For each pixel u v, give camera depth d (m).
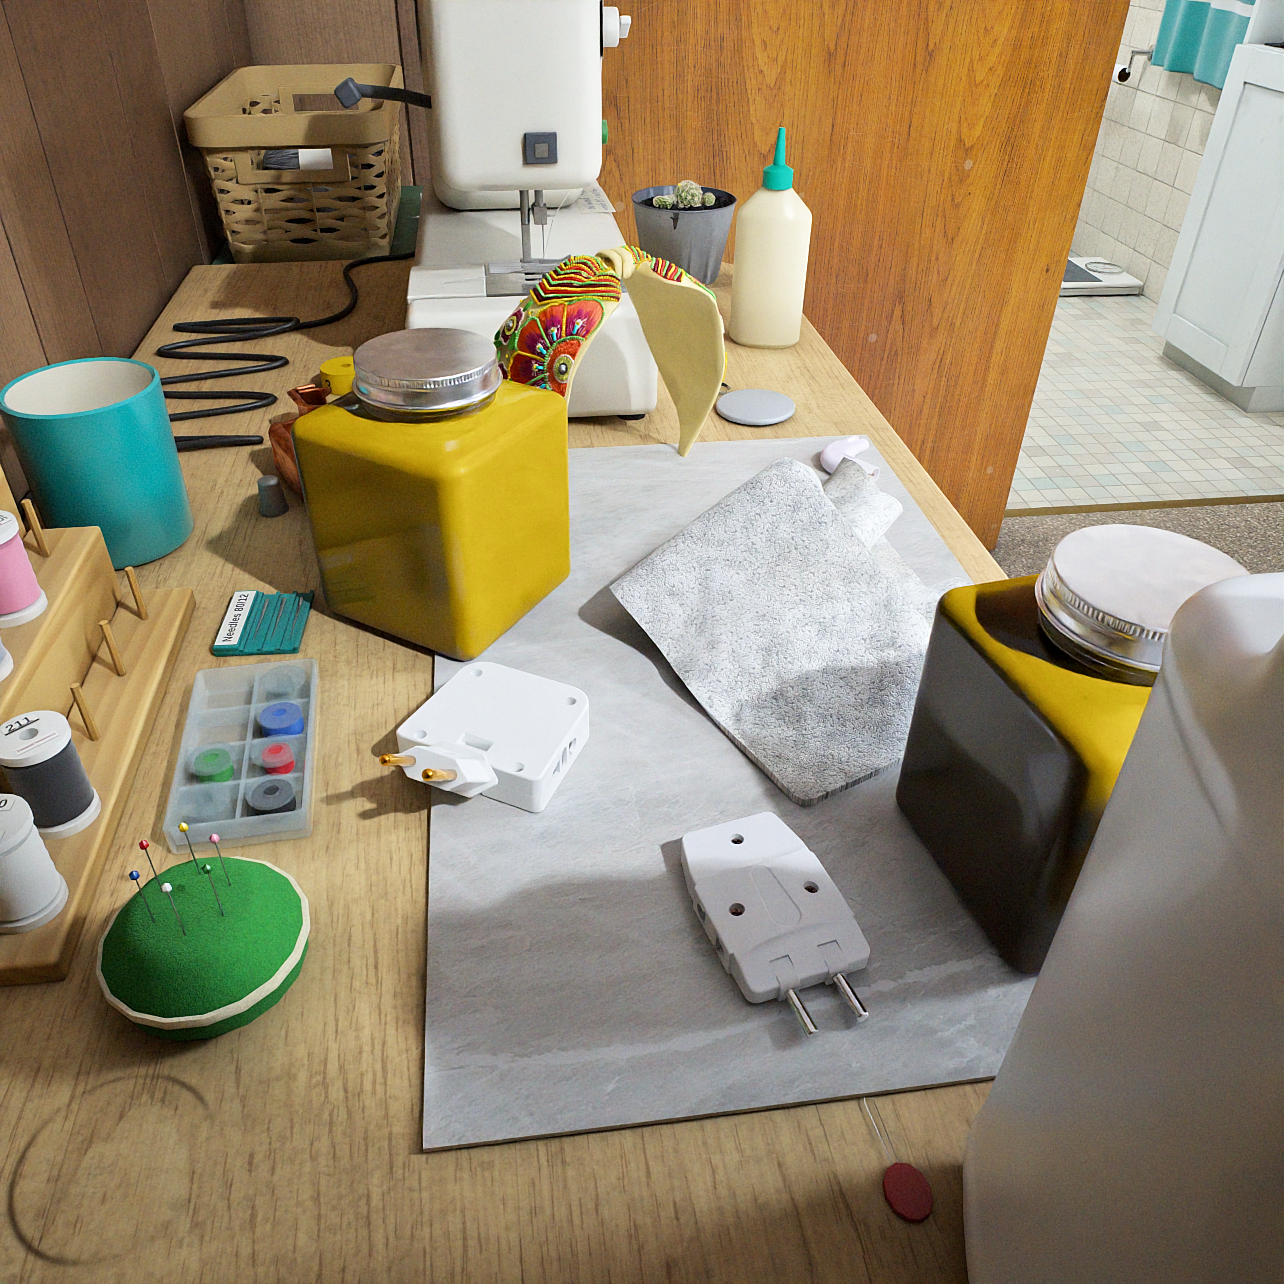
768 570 0.499
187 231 1.038
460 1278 0.291
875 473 0.673
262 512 0.632
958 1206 0.308
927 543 0.612
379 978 0.370
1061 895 0.341
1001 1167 0.254
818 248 1.569
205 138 0.999
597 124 0.648
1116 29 1.481
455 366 0.468
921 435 1.815
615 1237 0.300
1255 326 2.456
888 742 0.462
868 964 0.375
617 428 0.738
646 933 0.384
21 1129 0.322
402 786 0.448
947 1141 0.325
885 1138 0.325
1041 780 0.331
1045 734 0.325
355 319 0.911
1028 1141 0.236
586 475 0.674
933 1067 0.342
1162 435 2.475
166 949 0.333
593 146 0.653
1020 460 2.354
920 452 1.836
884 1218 0.305
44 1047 0.345
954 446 1.846
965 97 1.488
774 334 0.855
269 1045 0.348
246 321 0.893
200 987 0.331
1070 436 2.462
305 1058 0.344
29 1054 0.343
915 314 1.674
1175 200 3.128
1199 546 0.351
